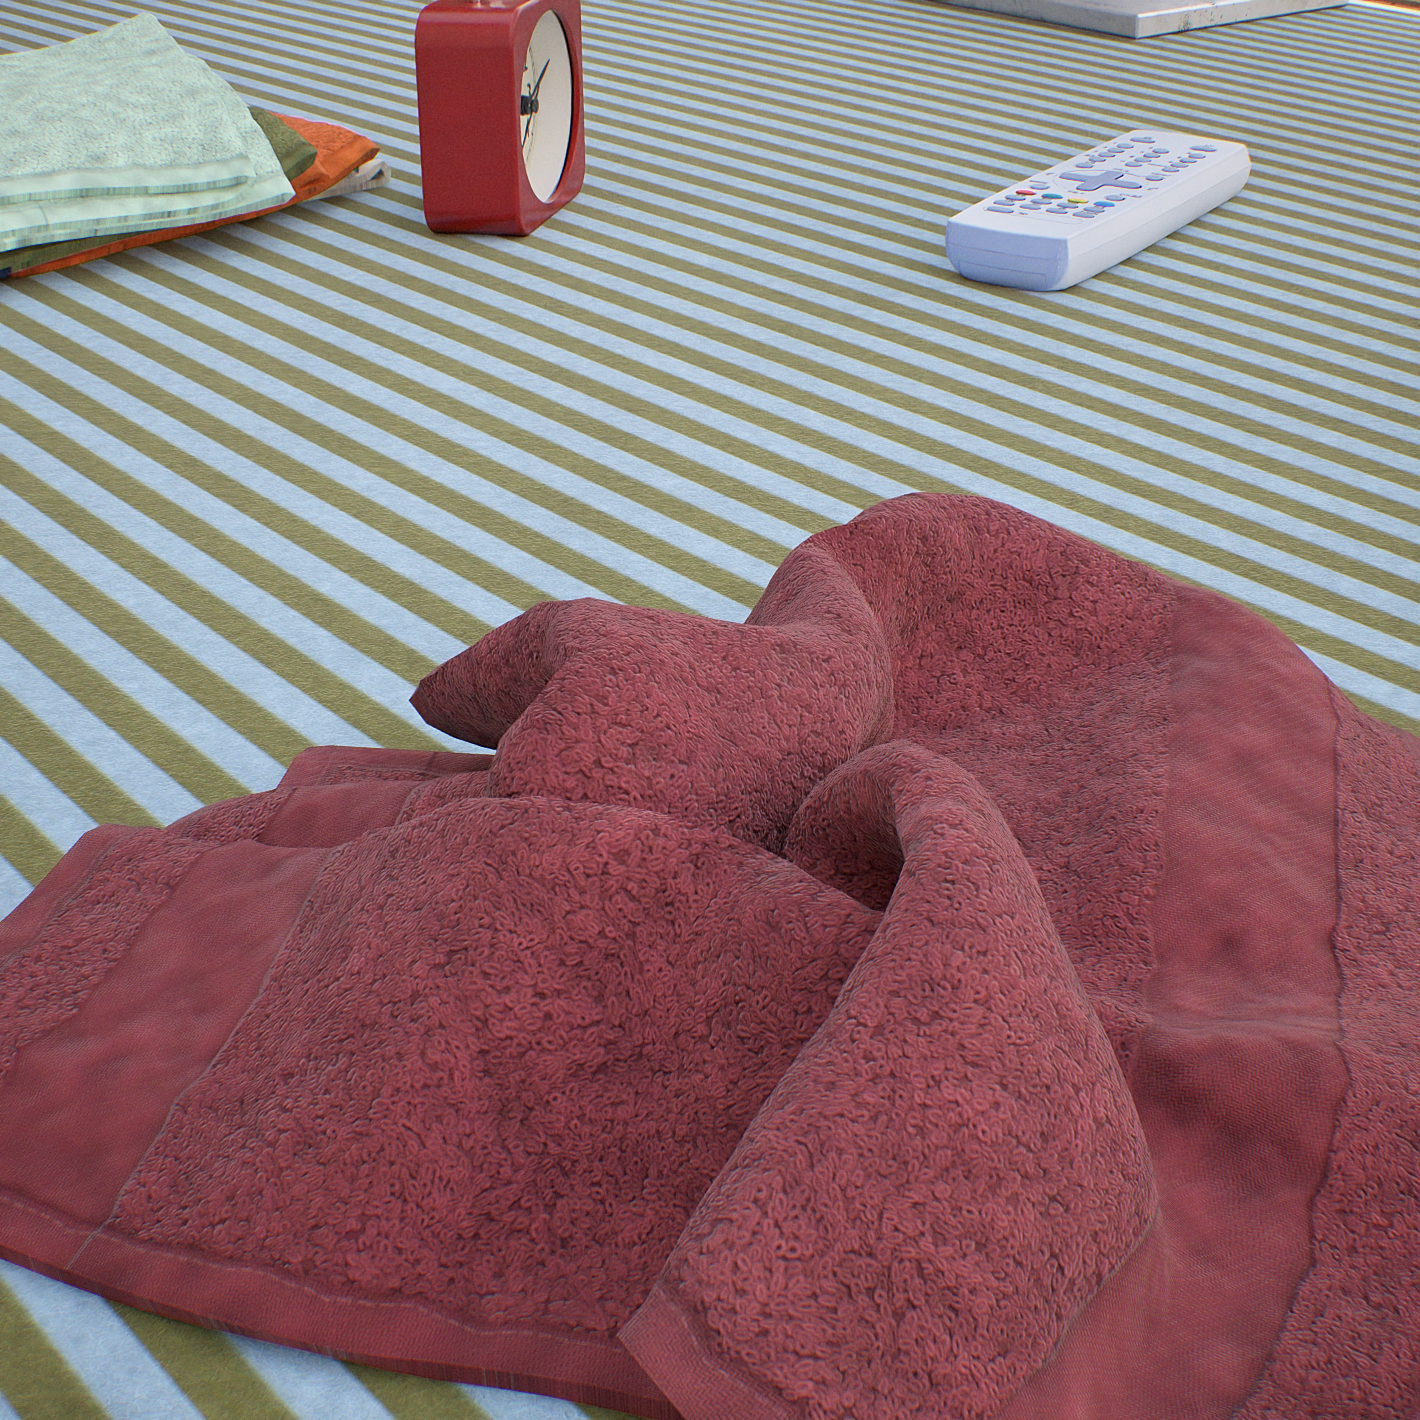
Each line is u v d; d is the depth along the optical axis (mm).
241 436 691
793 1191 304
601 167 997
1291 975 410
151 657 550
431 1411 321
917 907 330
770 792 401
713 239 885
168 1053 378
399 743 508
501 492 645
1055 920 428
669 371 739
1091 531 614
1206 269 843
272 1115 355
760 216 916
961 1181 307
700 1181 343
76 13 1426
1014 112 1093
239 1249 338
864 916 345
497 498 641
